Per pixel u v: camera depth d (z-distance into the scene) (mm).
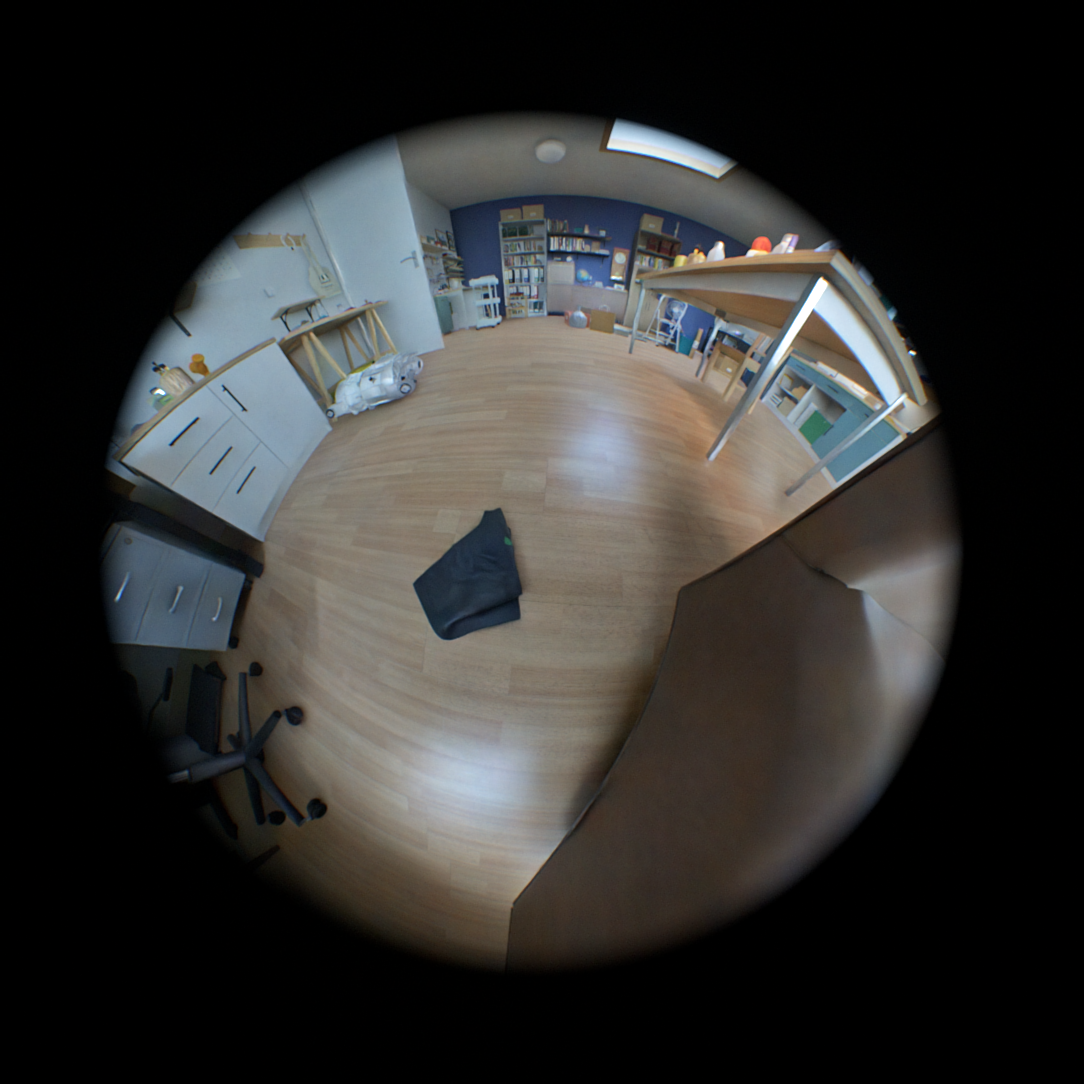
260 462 422
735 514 493
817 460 785
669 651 253
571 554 454
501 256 1346
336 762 199
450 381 886
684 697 162
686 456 596
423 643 379
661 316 1947
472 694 337
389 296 734
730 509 501
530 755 275
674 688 191
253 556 479
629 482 535
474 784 234
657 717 185
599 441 606
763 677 77
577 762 261
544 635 388
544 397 734
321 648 347
